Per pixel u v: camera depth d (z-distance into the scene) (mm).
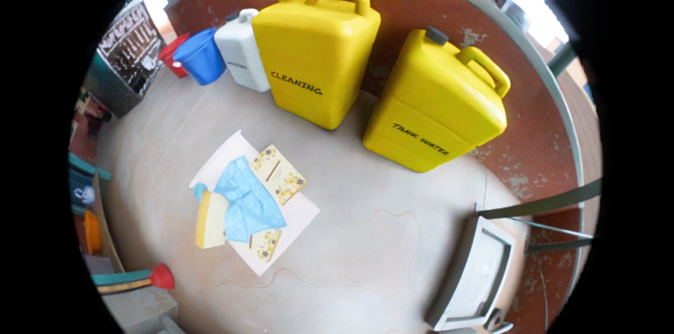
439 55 206
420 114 306
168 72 654
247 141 534
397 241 477
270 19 222
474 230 431
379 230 485
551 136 191
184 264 361
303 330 352
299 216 472
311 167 527
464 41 247
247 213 423
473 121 235
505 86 180
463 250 435
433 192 540
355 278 432
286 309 375
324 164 534
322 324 367
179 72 567
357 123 594
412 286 429
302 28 226
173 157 480
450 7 183
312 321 369
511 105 286
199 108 563
